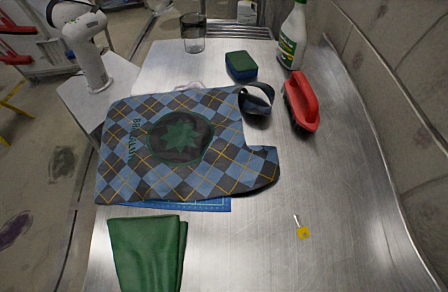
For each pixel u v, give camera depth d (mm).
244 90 541
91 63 730
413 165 321
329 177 440
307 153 474
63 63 1730
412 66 320
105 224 382
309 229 381
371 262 334
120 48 2259
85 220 1213
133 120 518
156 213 400
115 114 534
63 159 1458
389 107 390
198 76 609
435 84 282
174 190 413
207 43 707
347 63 559
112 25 2652
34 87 1960
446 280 269
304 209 404
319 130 509
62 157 1466
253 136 498
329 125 518
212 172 431
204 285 328
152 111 535
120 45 2299
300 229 380
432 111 286
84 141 1551
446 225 265
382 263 331
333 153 473
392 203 352
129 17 2762
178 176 433
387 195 370
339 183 432
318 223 387
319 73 630
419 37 307
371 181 431
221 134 469
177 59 657
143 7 2955
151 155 451
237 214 402
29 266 1030
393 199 350
